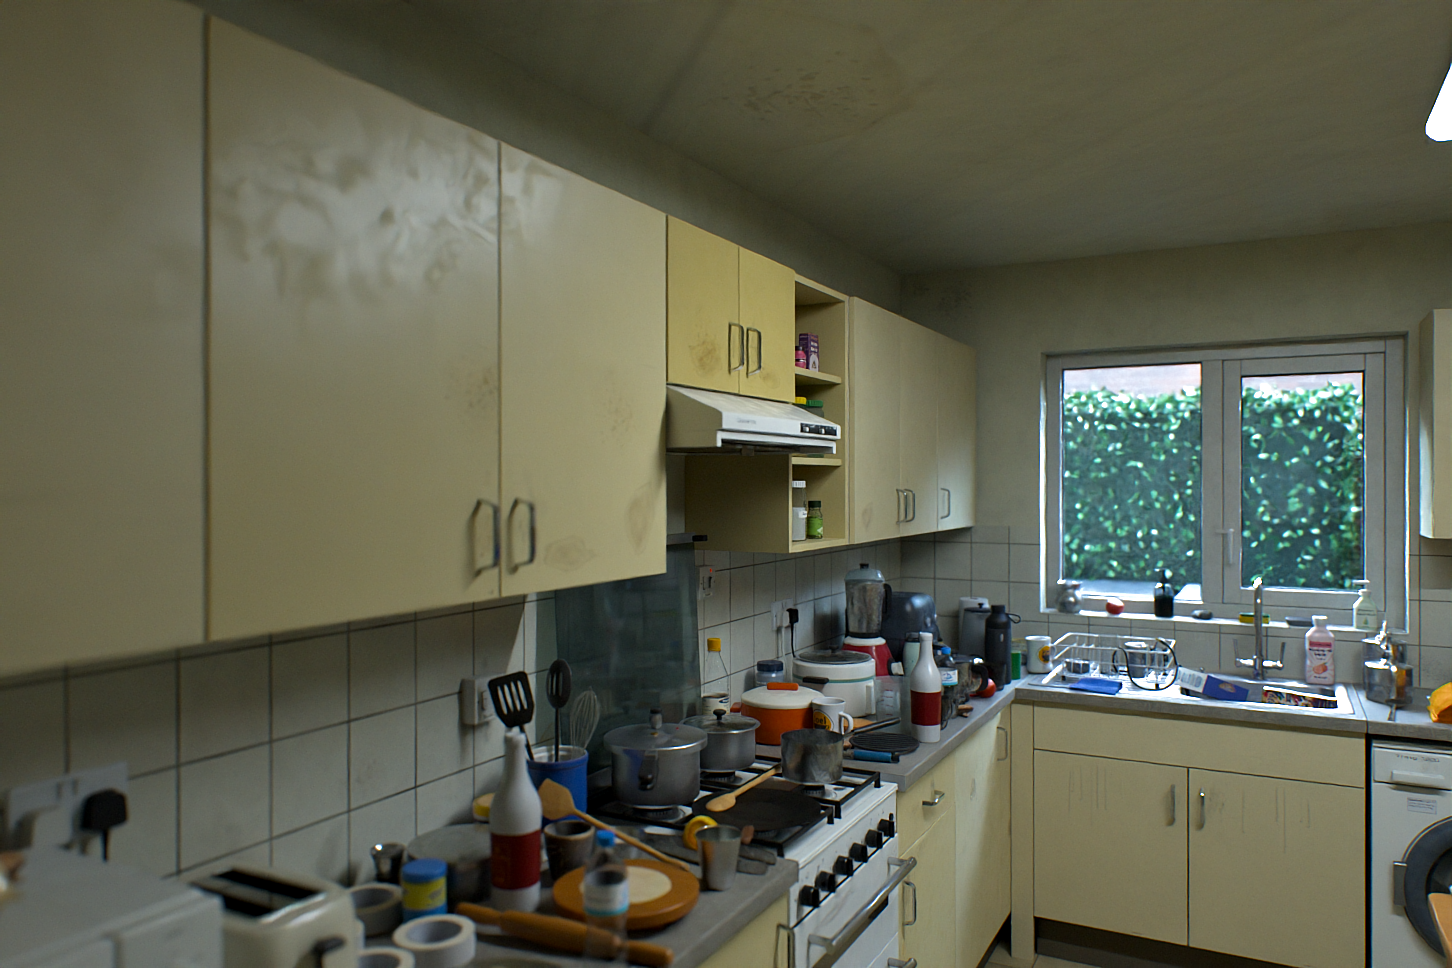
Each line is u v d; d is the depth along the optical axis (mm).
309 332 1246
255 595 1180
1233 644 3558
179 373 1098
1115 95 2255
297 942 1158
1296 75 2144
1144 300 3789
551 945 1500
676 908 1560
